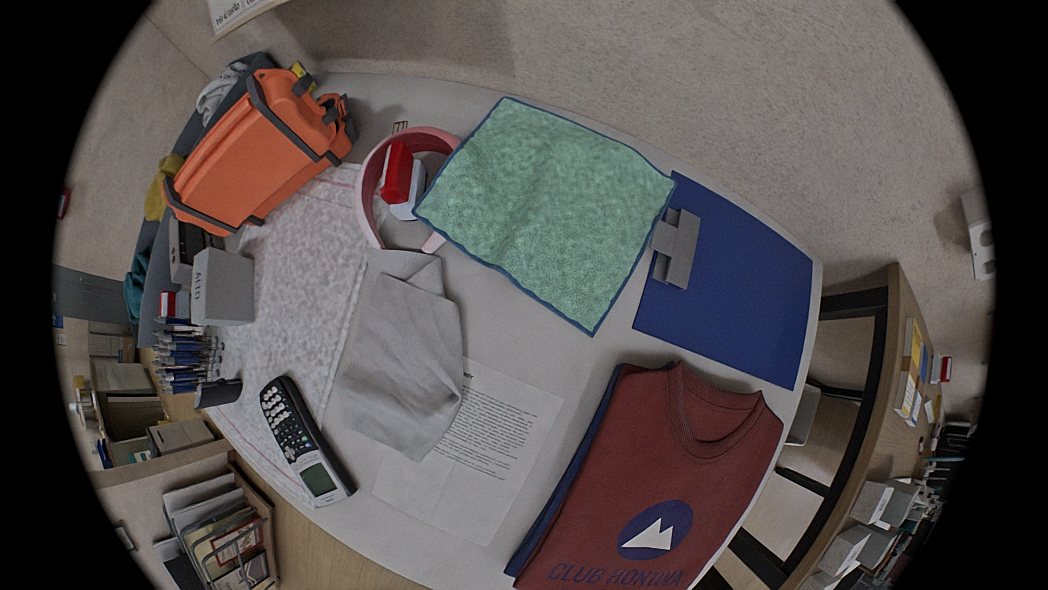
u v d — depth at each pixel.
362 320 0.295
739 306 0.293
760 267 0.300
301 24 0.220
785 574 0.135
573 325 0.291
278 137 0.191
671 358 0.289
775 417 0.242
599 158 0.309
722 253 0.303
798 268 0.300
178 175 0.128
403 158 0.248
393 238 0.309
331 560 0.856
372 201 0.310
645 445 0.245
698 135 0.270
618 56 0.219
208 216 0.189
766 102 0.169
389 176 0.236
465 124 0.330
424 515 0.264
